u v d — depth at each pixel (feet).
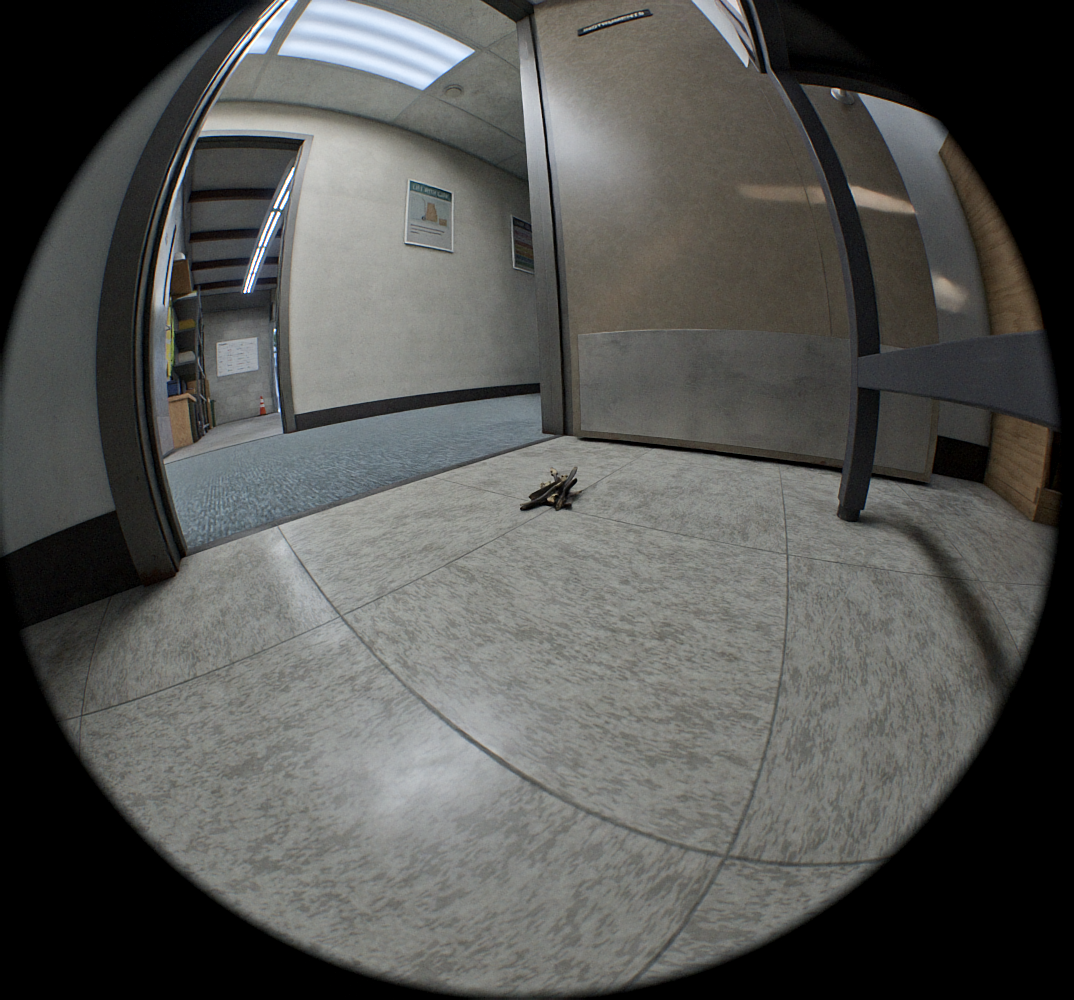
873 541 0.812
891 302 1.062
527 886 0.173
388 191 5.753
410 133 5.517
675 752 0.378
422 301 7.289
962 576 0.373
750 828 0.185
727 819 0.219
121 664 0.281
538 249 2.896
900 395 1.189
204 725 0.298
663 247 2.056
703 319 2.048
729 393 2.066
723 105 1.206
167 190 0.450
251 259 11.696
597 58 1.521
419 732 0.454
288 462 2.789
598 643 0.687
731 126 1.280
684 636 0.664
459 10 1.589
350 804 0.275
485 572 1.016
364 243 5.756
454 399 8.538
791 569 0.817
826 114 0.671
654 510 1.400
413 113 4.758
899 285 0.966
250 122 2.409
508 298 9.522
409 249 6.667
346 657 0.624
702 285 1.973
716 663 0.559
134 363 0.591
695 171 1.655
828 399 1.592
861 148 0.647
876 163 0.627
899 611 0.452
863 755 0.188
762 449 1.994
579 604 0.838
